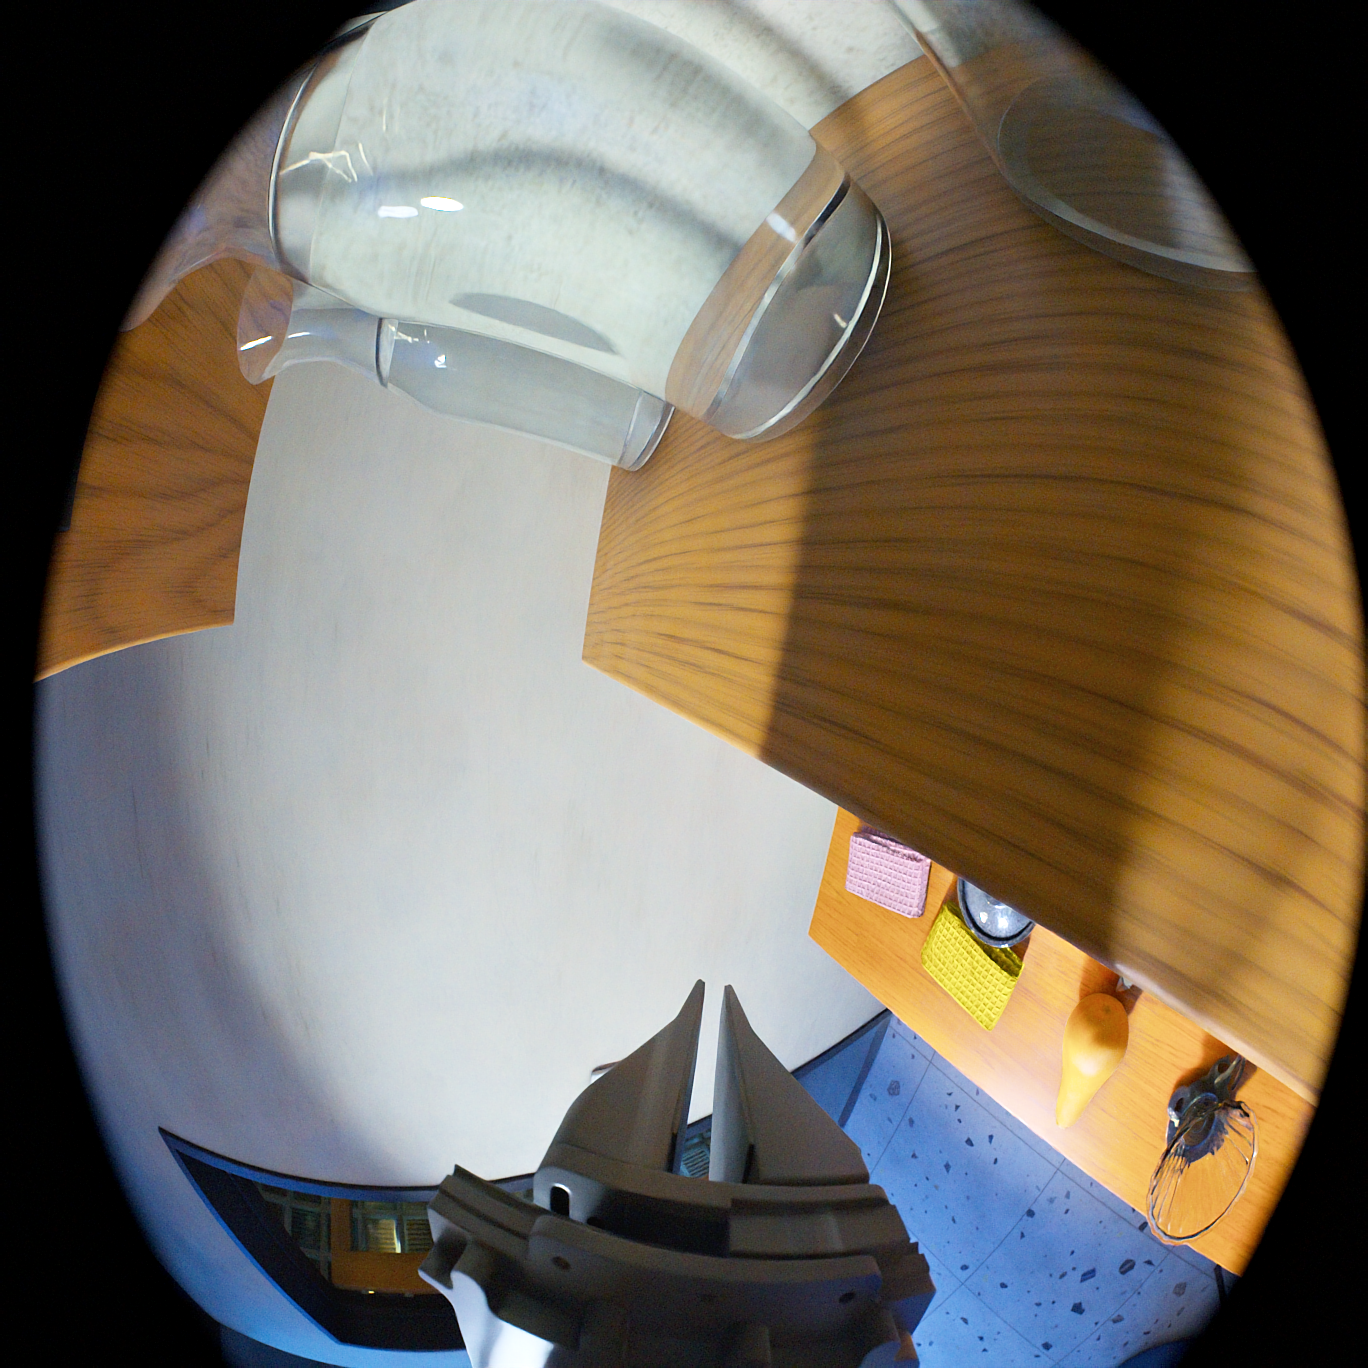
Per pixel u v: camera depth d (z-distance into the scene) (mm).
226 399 66
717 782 505
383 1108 332
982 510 57
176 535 57
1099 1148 171
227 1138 164
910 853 401
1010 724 54
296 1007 258
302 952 261
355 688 267
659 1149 54
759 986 654
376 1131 328
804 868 642
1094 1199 465
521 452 303
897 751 74
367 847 296
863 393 79
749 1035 96
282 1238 259
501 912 388
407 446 245
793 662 101
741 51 51
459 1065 387
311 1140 265
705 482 143
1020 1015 285
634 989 507
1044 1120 234
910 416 69
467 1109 402
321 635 239
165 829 137
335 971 287
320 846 266
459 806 344
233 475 96
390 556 262
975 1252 745
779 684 105
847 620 86
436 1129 380
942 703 66
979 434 56
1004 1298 571
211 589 100
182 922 153
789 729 101
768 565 110
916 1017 390
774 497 109
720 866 539
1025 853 51
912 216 57
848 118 64
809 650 96
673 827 484
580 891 435
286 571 205
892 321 69
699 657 141
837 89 59
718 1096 100
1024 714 52
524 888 397
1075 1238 461
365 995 310
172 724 139
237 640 183
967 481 59
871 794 79
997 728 57
